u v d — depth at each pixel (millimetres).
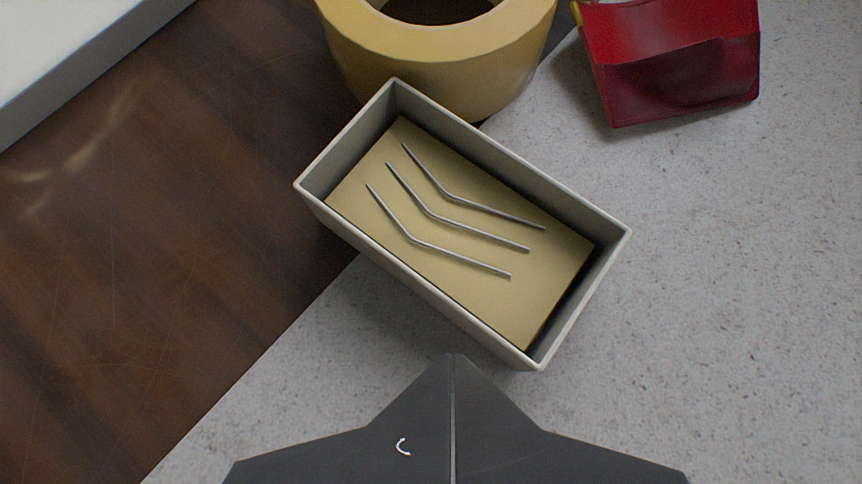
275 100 227
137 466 175
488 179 185
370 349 186
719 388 180
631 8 232
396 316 190
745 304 190
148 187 213
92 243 204
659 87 215
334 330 188
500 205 181
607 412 177
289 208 208
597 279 153
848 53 229
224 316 193
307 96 227
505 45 175
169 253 202
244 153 218
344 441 82
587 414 177
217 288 197
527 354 181
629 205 204
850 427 175
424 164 187
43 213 209
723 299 191
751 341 185
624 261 196
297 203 209
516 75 200
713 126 217
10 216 209
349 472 74
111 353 189
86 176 215
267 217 207
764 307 189
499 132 217
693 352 184
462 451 79
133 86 230
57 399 184
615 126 208
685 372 182
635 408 178
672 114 210
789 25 234
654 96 214
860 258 195
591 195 206
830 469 170
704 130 216
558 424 176
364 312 191
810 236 199
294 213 208
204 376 186
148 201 210
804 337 185
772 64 227
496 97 206
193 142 220
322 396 180
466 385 106
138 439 178
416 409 94
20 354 189
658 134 216
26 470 176
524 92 224
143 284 198
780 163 210
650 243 199
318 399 180
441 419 90
